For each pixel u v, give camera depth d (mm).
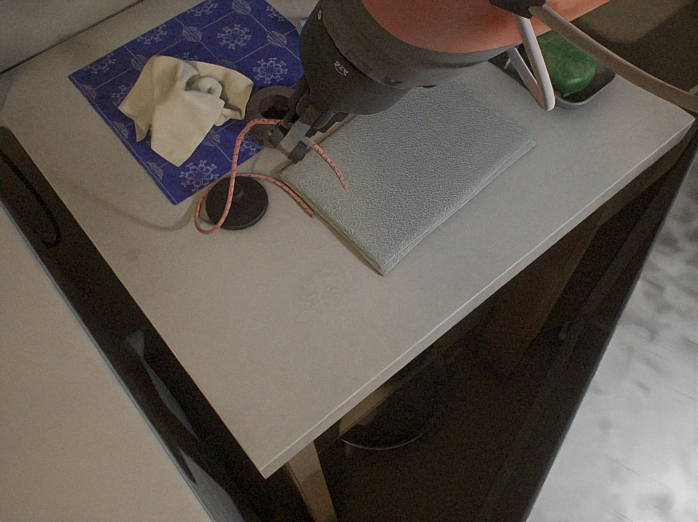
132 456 583
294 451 605
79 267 1172
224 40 835
